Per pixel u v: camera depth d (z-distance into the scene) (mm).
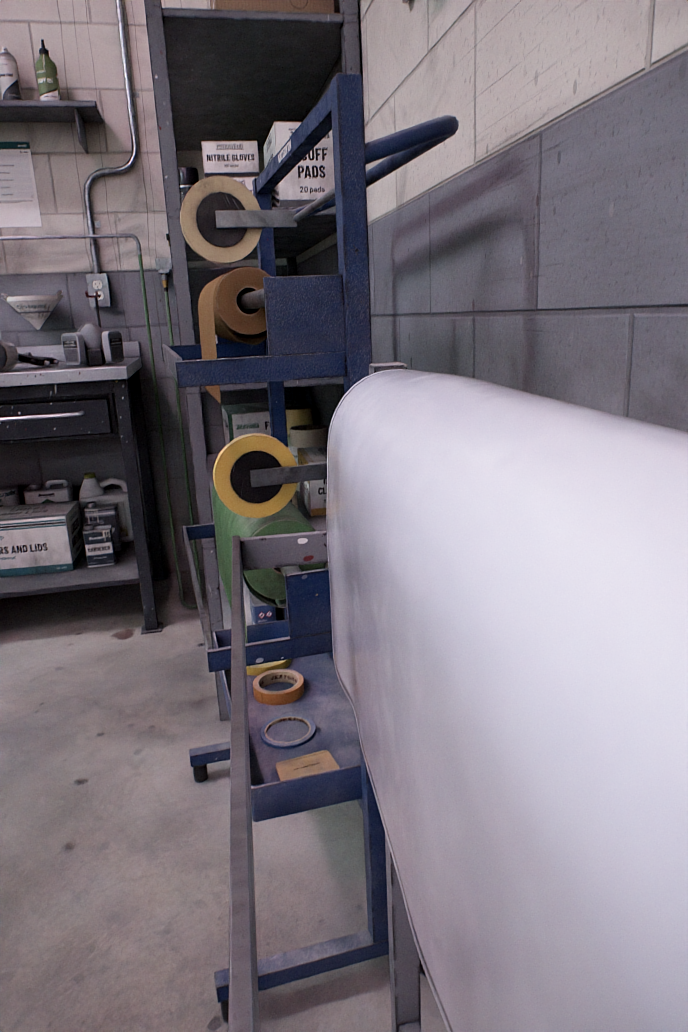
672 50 587
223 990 1045
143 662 2211
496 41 899
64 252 2602
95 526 2513
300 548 654
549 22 771
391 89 1347
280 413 1457
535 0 795
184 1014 1082
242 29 1512
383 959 1159
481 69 950
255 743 1214
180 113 2101
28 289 2609
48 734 1844
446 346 1188
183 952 1189
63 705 1982
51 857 1415
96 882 1347
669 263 617
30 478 2784
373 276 1615
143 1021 1074
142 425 2751
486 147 959
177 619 2519
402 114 1297
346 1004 1086
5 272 2580
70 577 2407
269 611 1876
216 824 1486
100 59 2469
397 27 1276
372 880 1069
